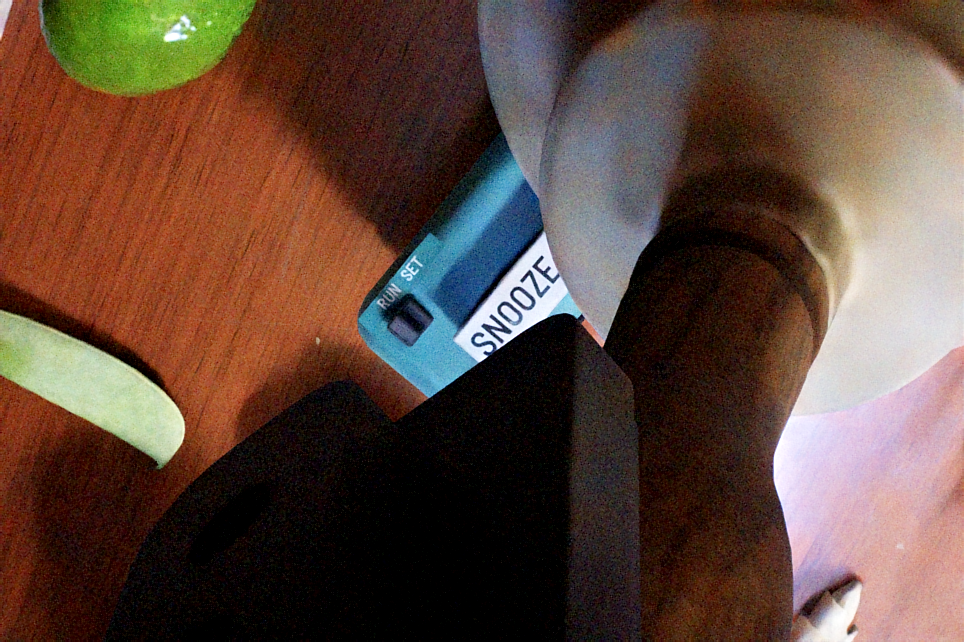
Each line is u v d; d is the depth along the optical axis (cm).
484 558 9.8
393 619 9.4
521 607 9.2
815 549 57.9
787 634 13.0
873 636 58.2
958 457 56.2
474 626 9.3
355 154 57.4
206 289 59.5
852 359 19.3
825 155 18.2
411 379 52.6
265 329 59.5
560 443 10.3
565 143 19.4
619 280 19.5
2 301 61.1
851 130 18.2
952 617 57.6
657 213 18.6
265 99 57.5
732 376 15.1
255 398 60.2
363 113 57.0
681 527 12.4
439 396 12.0
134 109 58.4
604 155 19.1
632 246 19.1
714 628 11.9
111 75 53.9
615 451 10.6
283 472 10.4
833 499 57.3
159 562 10.7
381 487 10.1
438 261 51.2
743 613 12.3
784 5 18.3
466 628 9.4
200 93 57.9
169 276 59.7
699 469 13.1
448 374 52.0
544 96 23.1
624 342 15.7
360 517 9.7
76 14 53.1
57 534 62.9
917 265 18.7
